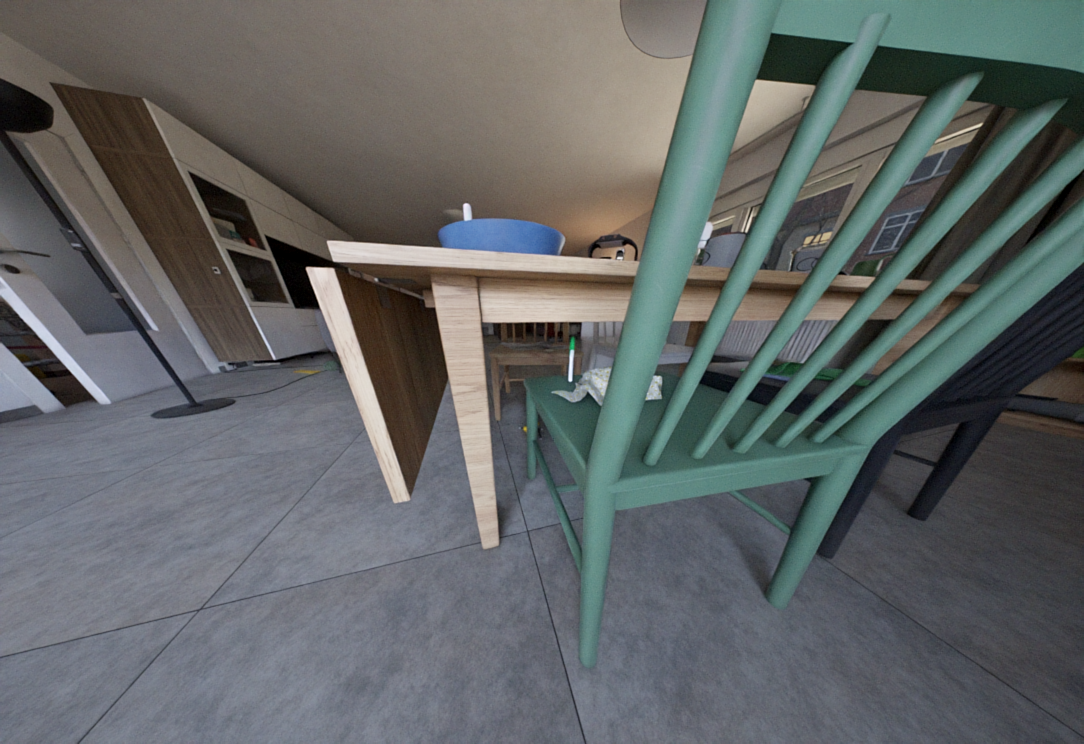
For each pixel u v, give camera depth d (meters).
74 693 0.330
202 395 1.547
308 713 0.314
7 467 0.818
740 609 0.425
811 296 0.163
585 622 0.321
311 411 1.292
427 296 0.449
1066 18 0.096
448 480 0.755
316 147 2.157
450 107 1.740
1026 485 0.733
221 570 0.489
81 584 0.464
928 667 0.355
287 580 0.471
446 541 0.552
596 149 2.182
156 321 1.738
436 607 0.427
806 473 0.323
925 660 0.362
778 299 0.456
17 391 1.202
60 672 0.350
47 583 0.465
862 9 0.089
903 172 0.124
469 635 0.390
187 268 1.874
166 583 0.465
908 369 0.242
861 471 0.447
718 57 0.092
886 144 1.564
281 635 0.390
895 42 0.094
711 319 0.165
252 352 2.203
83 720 0.308
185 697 0.327
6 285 1.115
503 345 1.291
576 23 1.238
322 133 1.990
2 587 0.458
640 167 2.448
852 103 1.633
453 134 2.001
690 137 0.105
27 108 0.833
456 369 0.337
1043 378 1.163
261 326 2.162
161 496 0.688
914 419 0.399
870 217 0.136
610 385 0.187
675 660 0.362
